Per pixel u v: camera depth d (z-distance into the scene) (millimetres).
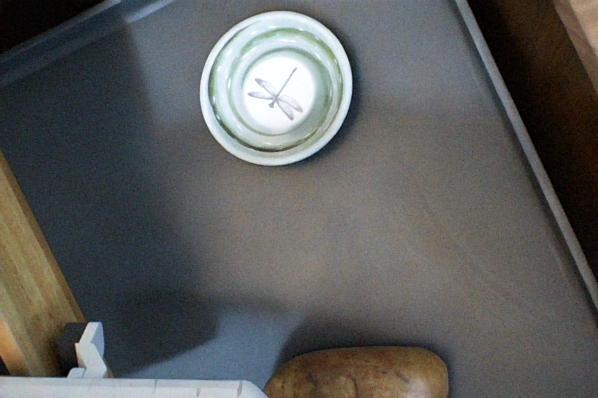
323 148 410
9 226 284
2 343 263
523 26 460
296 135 404
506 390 375
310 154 388
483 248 384
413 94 401
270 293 409
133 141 438
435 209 392
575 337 369
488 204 386
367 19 411
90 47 451
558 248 374
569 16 336
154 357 421
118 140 440
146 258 429
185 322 419
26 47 439
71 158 447
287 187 413
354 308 397
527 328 375
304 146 395
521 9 447
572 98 418
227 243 418
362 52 410
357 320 396
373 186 401
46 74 456
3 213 284
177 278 423
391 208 398
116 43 447
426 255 391
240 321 411
